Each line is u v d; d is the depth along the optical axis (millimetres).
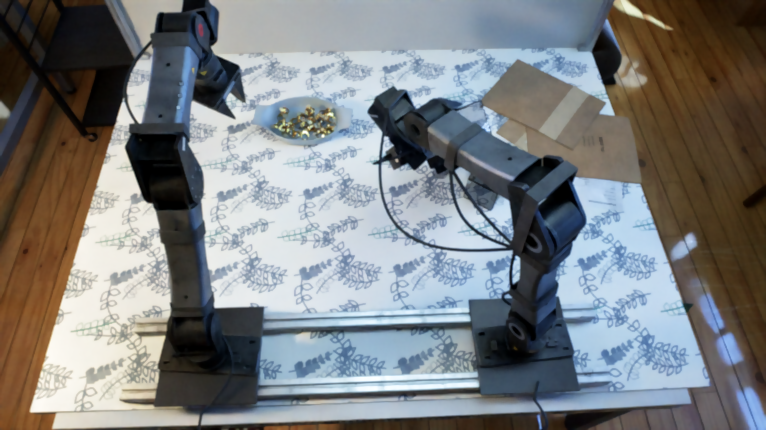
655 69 2466
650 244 1154
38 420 1600
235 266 1114
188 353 902
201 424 947
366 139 1303
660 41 2572
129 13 1331
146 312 1056
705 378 998
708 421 1623
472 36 1445
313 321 1021
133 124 734
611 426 1614
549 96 1379
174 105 755
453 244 1148
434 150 785
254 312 1022
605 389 986
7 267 1876
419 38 1444
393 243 1148
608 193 1223
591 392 987
